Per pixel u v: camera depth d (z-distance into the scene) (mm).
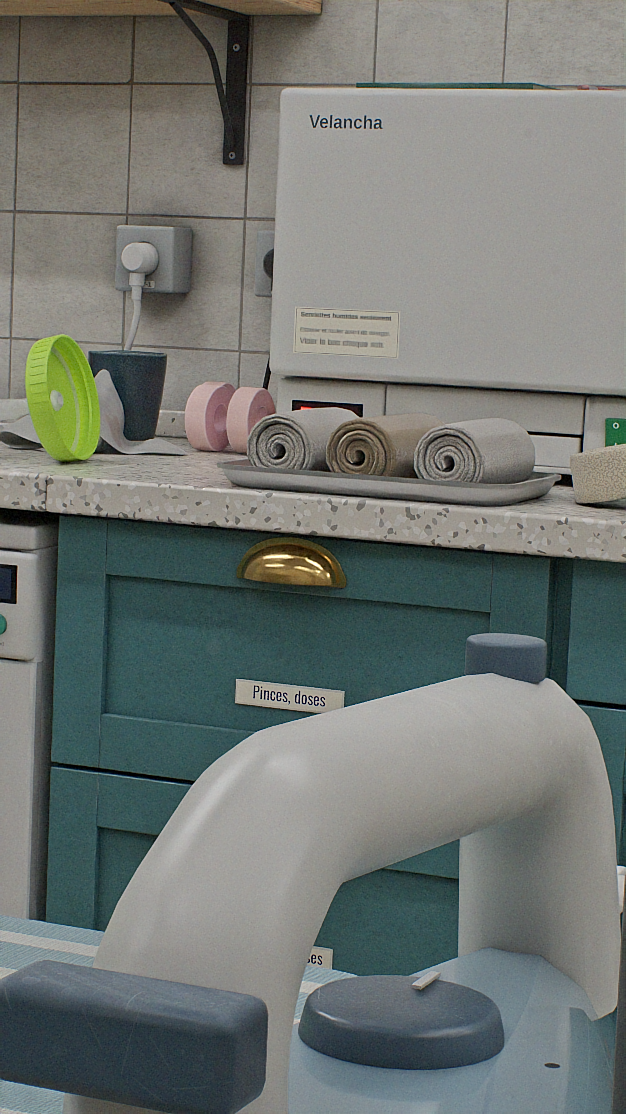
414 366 2283
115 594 2163
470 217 2248
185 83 2726
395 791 408
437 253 2264
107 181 2775
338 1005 457
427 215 2265
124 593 2159
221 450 2544
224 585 2110
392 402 2317
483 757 450
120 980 355
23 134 2813
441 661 2042
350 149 2291
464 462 2022
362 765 400
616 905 534
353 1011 454
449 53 2596
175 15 2717
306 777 387
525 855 518
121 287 2722
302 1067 442
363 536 2029
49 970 358
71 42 2778
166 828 384
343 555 2062
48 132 2800
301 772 387
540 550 1967
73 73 2780
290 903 371
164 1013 343
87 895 2191
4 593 2183
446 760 433
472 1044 448
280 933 367
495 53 2576
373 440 2048
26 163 2815
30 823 2205
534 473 2163
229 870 368
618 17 2519
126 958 362
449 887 2057
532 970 512
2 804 2209
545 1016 489
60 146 2795
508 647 494
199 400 2493
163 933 361
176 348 2759
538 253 2225
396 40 2619
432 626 2043
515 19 2564
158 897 366
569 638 1987
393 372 2292
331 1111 419
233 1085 341
